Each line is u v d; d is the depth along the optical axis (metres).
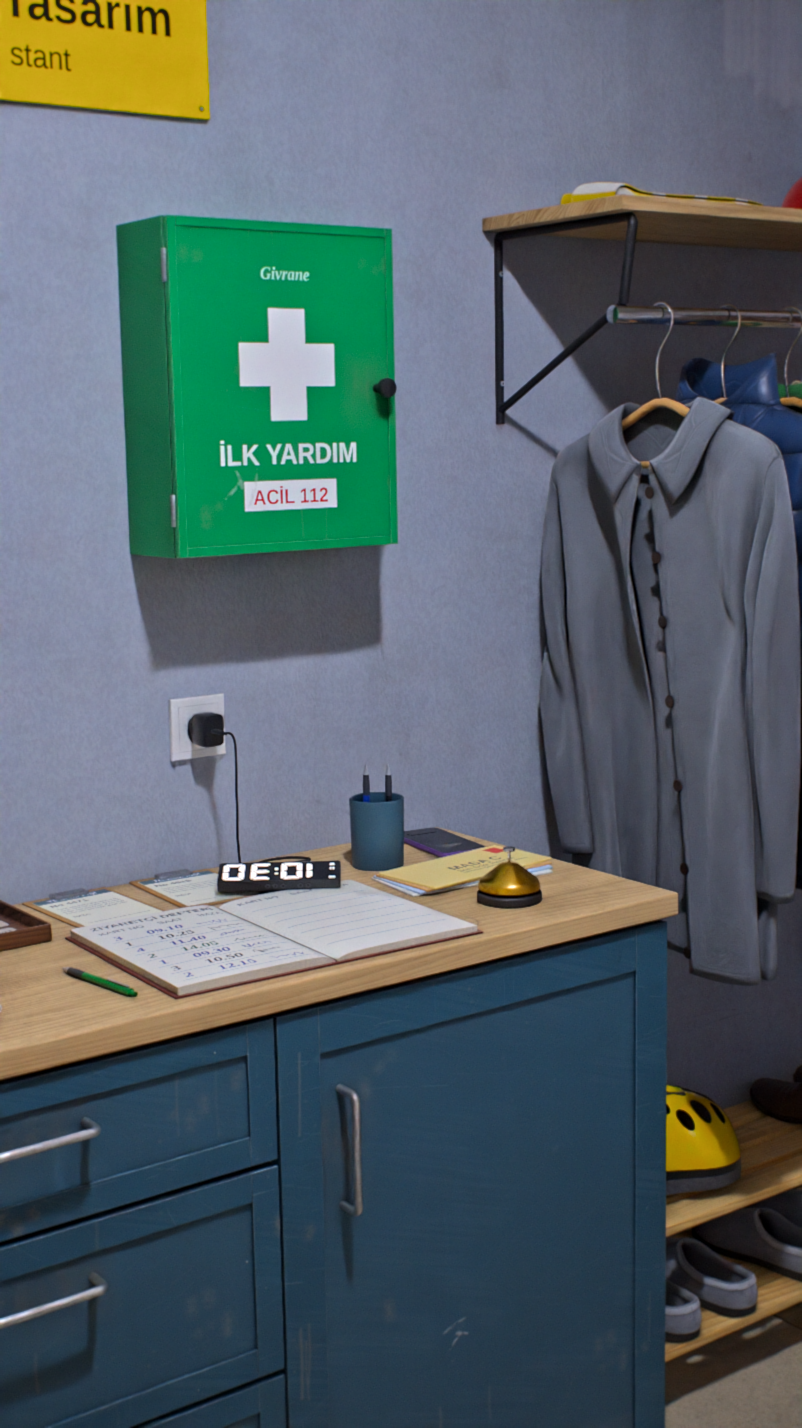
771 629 2.317
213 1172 1.917
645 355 2.834
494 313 2.645
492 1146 2.160
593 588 2.628
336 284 2.317
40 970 2.003
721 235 2.726
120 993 1.914
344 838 2.594
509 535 2.711
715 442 2.386
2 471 2.215
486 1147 2.154
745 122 2.905
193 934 2.088
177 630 2.389
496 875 2.239
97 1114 1.829
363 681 2.581
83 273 2.249
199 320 2.205
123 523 2.323
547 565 2.677
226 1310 1.954
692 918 2.524
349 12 2.435
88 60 2.210
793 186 2.872
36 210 2.202
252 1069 1.932
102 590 2.316
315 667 2.528
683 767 2.512
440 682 2.666
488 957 2.104
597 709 2.632
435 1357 2.145
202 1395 1.943
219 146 2.342
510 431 2.689
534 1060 2.184
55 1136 1.803
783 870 2.398
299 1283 2.004
